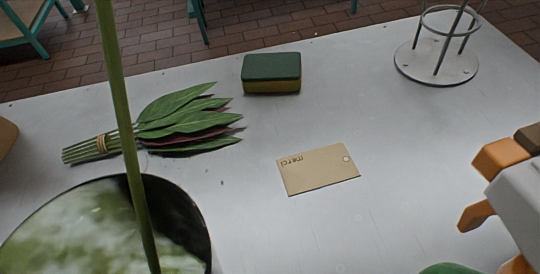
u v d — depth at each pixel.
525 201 0.128
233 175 0.415
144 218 0.167
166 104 0.486
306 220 0.364
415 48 0.525
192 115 0.459
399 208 0.360
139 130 0.458
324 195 0.381
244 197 0.393
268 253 0.345
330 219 0.361
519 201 0.131
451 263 0.232
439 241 0.331
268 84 0.494
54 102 0.559
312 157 0.416
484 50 0.510
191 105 0.477
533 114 0.419
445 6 0.470
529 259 0.136
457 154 0.395
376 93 0.478
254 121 0.472
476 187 0.364
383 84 0.489
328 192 0.383
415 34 0.558
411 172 0.387
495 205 0.144
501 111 0.429
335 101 0.478
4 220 0.414
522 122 0.413
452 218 0.345
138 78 0.574
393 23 0.587
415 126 0.430
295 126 0.456
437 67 0.468
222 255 0.350
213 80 0.544
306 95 0.494
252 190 0.398
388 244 0.336
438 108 0.445
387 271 0.319
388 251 0.331
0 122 0.494
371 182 0.385
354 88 0.491
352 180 0.389
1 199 0.436
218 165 0.429
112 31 0.116
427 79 0.476
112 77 0.125
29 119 0.538
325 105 0.475
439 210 0.352
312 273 0.327
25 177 0.456
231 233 0.365
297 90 0.500
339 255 0.335
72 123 0.518
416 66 0.497
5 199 0.436
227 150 0.443
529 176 0.131
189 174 0.425
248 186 0.402
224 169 0.423
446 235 0.334
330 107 0.471
